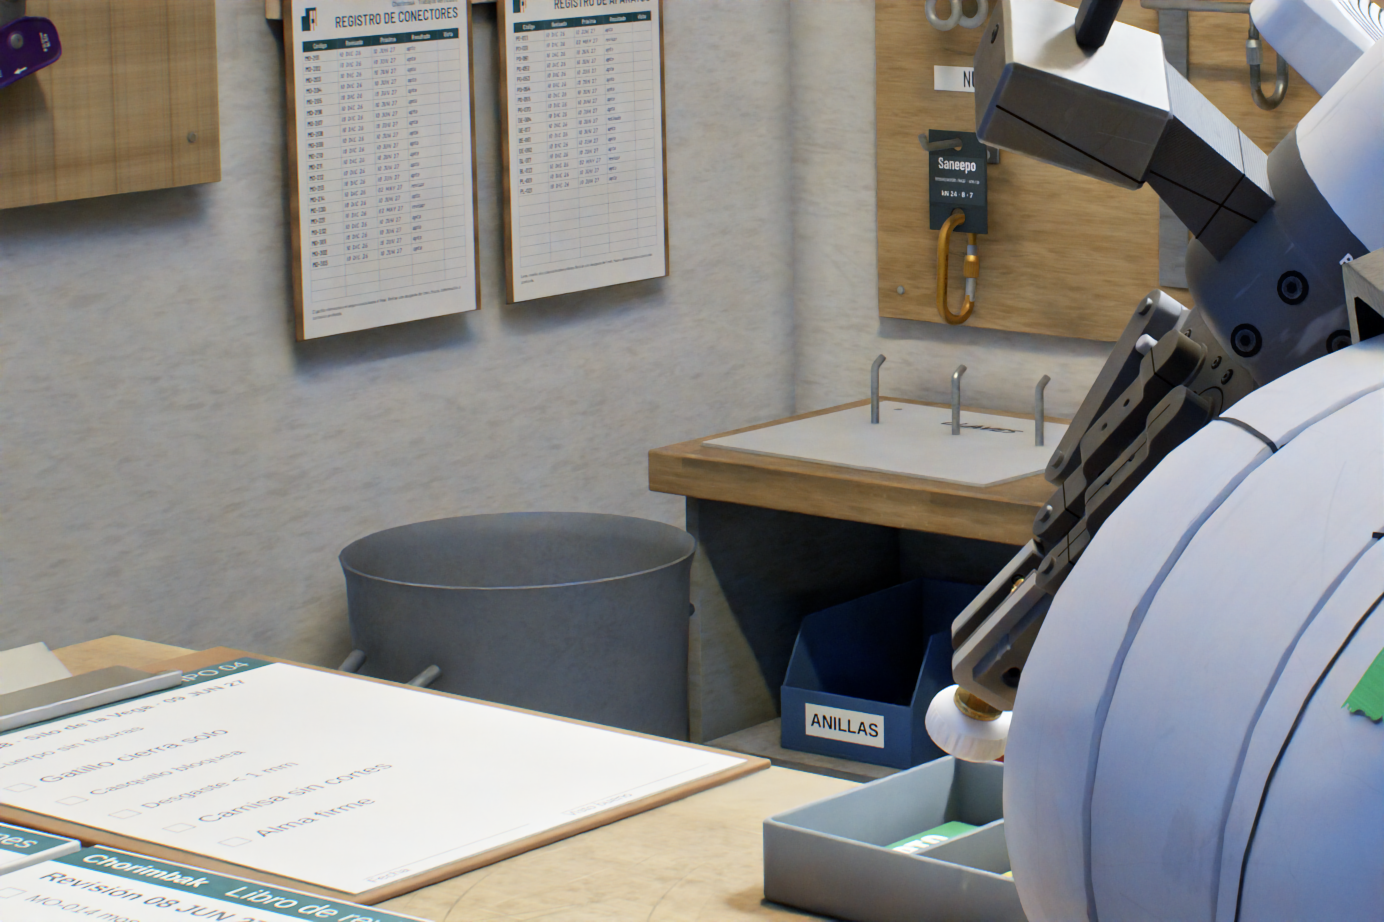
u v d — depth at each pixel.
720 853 1.354
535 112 3.388
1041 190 3.549
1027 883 0.387
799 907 1.286
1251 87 3.299
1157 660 0.359
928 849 1.279
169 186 3.022
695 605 3.434
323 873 1.315
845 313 3.731
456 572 3.292
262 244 3.164
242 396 3.157
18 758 1.468
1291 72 3.372
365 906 1.249
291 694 1.566
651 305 3.587
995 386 3.631
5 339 2.944
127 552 3.064
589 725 1.518
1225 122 0.890
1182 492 0.375
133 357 3.055
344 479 3.264
